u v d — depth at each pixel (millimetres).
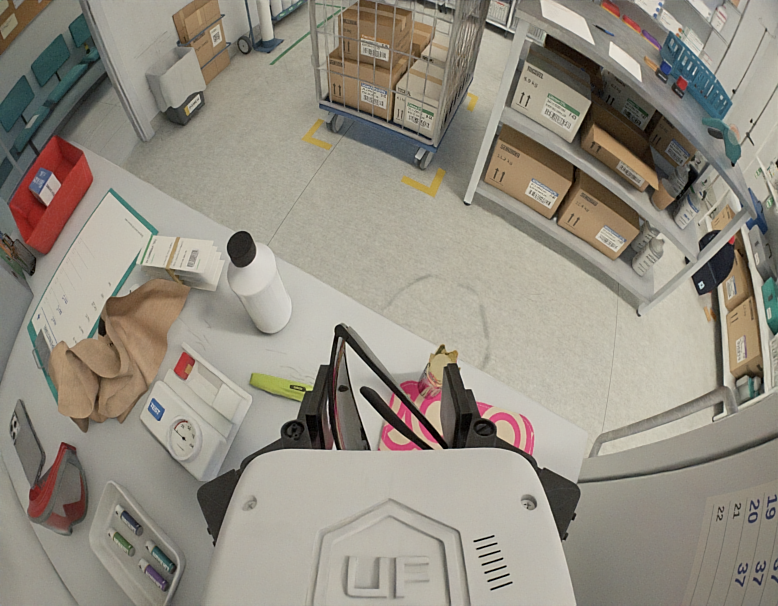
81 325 401
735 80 1237
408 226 1584
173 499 331
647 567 235
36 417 338
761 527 89
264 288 322
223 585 60
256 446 365
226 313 424
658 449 319
